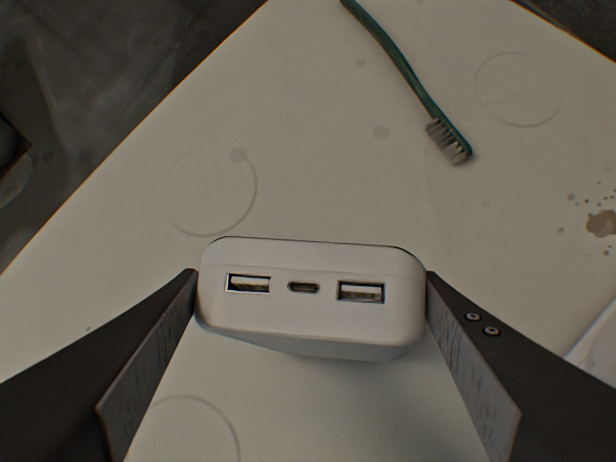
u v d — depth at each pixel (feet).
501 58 1.035
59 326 0.959
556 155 0.949
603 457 0.203
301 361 0.884
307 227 0.963
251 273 0.434
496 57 1.037
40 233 1.033
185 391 0.890
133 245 0.995
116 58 4.940
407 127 1.006
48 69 5.031
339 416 0.846
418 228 0.936
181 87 1.107
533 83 1.006
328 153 1.008
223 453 0.847
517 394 0.263
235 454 0.845
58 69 5.009
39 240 1.028
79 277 0.988
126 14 5.133
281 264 0.432
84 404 0.247
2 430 0.216
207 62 1.121
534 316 0.859
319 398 0.860
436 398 0.836
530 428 0.237
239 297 0.427
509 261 0.895
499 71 1.025
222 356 0.903
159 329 0.355
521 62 1.026
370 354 0.601
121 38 5.024
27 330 0.965
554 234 0.901
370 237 0.942
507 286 0.881
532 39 1.042
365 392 0.854
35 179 4.587
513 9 1.074
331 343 0.450
